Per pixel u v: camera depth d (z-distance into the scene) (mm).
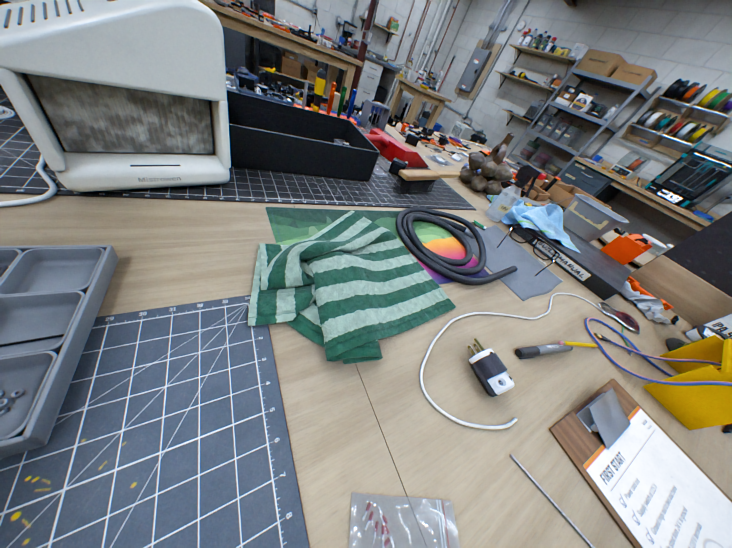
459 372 325
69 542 145
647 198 2549
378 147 880
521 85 4064
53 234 281
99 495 161
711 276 669
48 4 270
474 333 387
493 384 300
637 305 653
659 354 522
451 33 4988
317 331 297
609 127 2966
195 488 177
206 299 285
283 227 421
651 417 376
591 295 621
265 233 397
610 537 243
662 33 2756
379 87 5035
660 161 2842
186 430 197
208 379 227
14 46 222
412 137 1128
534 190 1251
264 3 3514
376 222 533
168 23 269
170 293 276
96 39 247
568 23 3472
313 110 736
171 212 364
